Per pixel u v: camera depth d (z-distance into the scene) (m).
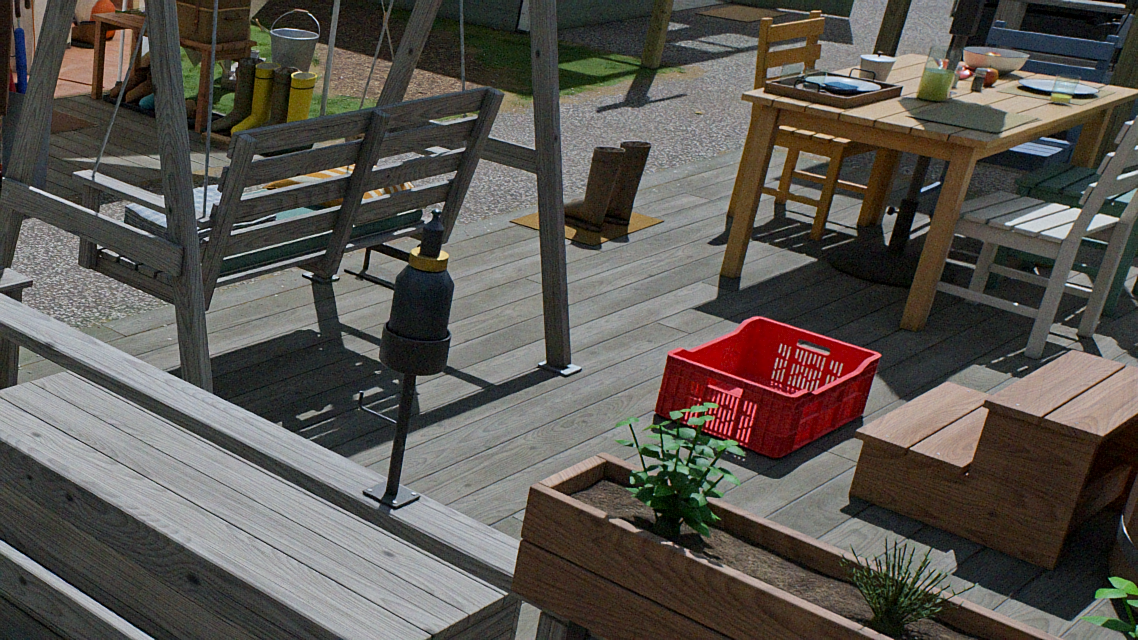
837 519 4.369
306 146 7.733
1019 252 6.321
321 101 8.189
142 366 2.561
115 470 3.040
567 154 8.033
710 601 1.772
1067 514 4.140
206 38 7.752
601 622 1.882
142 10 8.820
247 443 2.318
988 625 1.717
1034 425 4.146
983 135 5.575
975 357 5.648
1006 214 5.800
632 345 5.513
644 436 4.787
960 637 1.717
